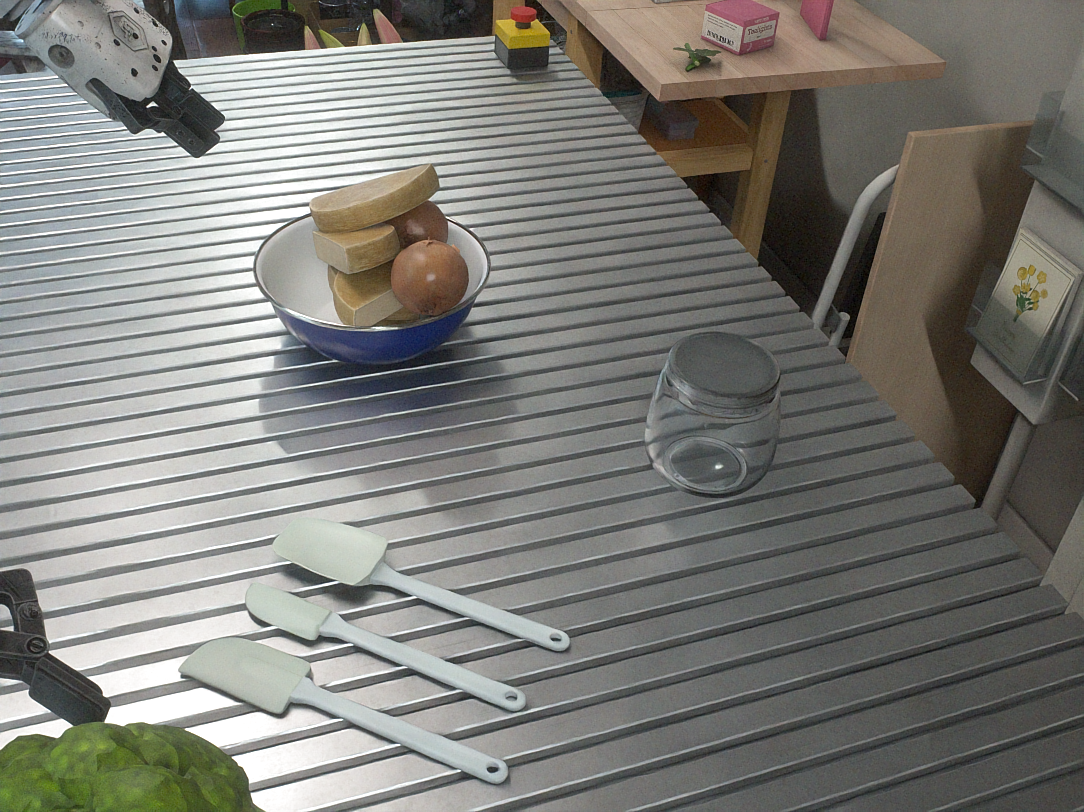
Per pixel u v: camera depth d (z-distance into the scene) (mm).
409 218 1185
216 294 1249
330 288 1204
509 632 899
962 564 995
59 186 1415
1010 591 984
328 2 3402
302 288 1232
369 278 1132
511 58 1774
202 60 1744
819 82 1752
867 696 876
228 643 870
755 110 2250
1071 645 940
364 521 996
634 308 1277
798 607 945
